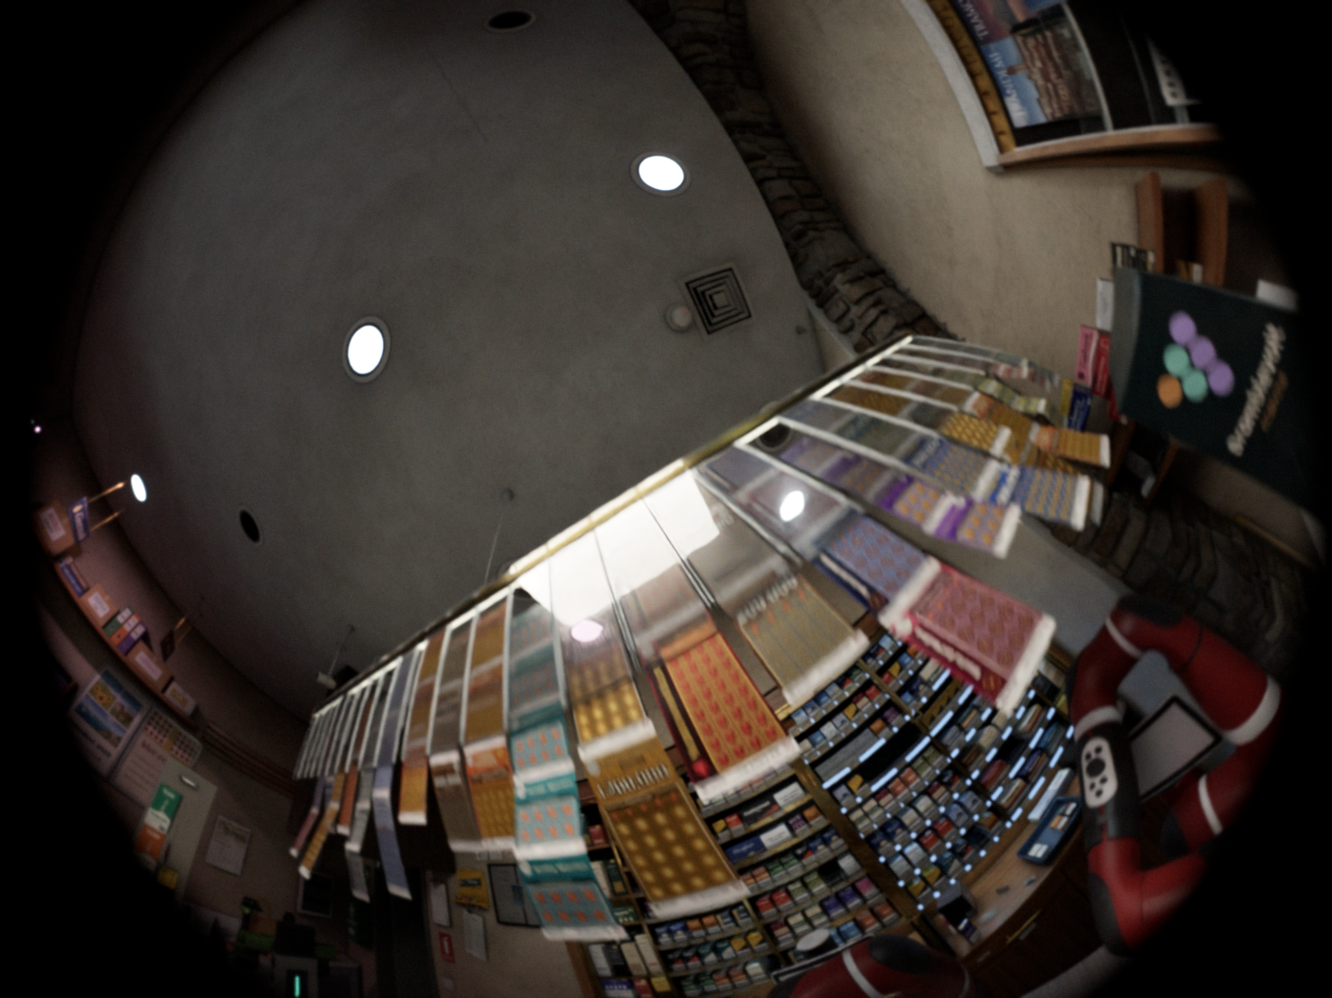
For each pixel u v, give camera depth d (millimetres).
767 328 1182
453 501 980
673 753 1045
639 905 420
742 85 557
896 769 606
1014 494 211
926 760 577
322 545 727
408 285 600
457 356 798
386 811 145
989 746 434
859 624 1183
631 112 545
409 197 424
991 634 140
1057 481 163
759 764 179
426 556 999
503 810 187
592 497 1204
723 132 684
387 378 699
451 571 1071
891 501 331
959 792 373
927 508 293
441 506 965
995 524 201
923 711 842
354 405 661
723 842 633
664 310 1011
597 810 1024
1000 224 365
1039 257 303
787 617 287
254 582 479
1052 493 162
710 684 262
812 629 263
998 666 116
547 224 716
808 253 1086
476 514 1038
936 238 674
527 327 862
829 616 265
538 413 999
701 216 877
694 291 1104
